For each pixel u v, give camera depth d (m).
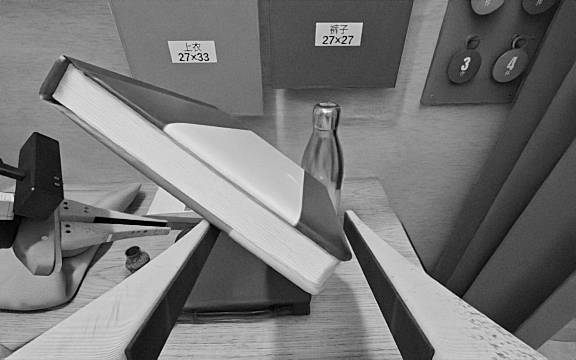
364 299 0.497
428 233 0.955
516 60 0.591
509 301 0.755
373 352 0.427
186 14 0.519
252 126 0.699
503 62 0.593
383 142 0.738
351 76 0.593
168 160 0.132
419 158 0.772
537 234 0.602
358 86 0.605
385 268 0.099
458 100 0.661
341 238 0.149
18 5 0.535
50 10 0.541
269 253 0.137
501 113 0.699
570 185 0.523
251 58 0.567
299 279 0.135
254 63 0.573
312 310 0.481
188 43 0.547
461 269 0.819
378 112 0.687
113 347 0.063
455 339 0.067
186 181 0.133
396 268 0.098
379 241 0.119
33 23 0.553
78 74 0.128
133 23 0.525
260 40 0.584
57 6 0.538
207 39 0.544
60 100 0.131
